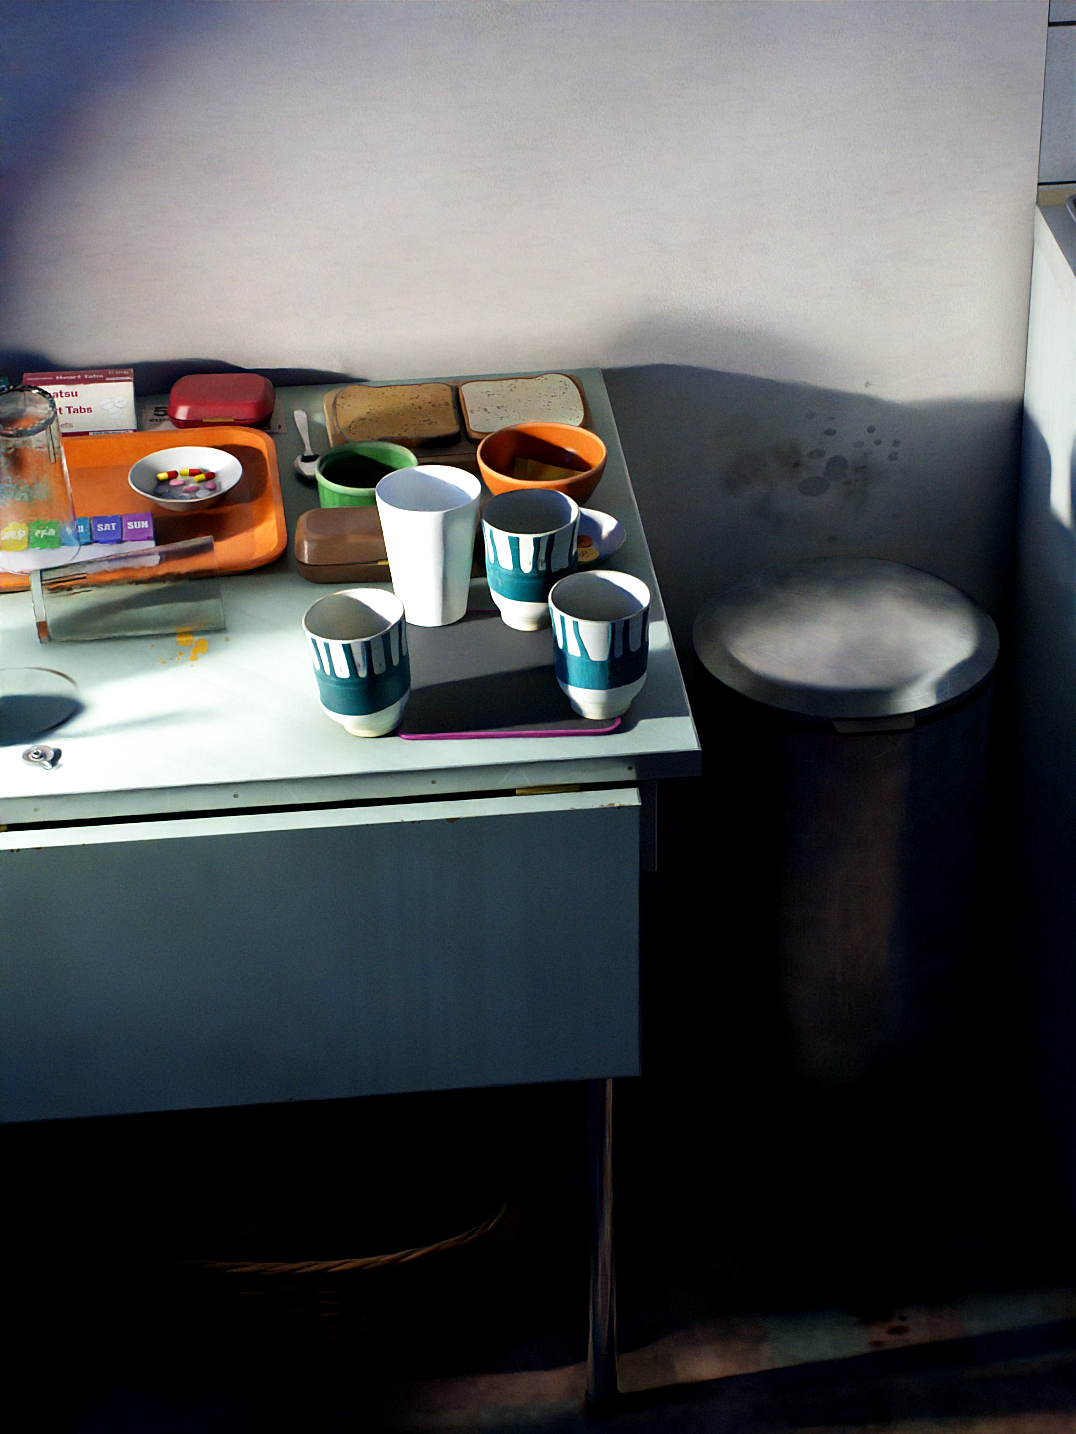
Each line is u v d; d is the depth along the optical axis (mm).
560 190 3272
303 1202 3473
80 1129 3607
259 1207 3466
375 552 3021
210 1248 3378
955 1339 3332
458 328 3336
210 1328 3243
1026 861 3569
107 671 2931
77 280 3270
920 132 3278
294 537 3110
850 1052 3423
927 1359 3310
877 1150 3494
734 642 3289
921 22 3220
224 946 2841
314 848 2799
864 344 3390
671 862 3689
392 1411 3263
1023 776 3555
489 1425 3246
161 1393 3287
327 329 3323
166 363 3324
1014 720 3578
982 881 3744
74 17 3135
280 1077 2917
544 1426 3244
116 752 2830
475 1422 3250
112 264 3265
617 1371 3303
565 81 3215
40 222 3236
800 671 3243
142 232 3251
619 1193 3513
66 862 2782
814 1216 3480
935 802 3296
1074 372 3224
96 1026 2870
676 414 3409
